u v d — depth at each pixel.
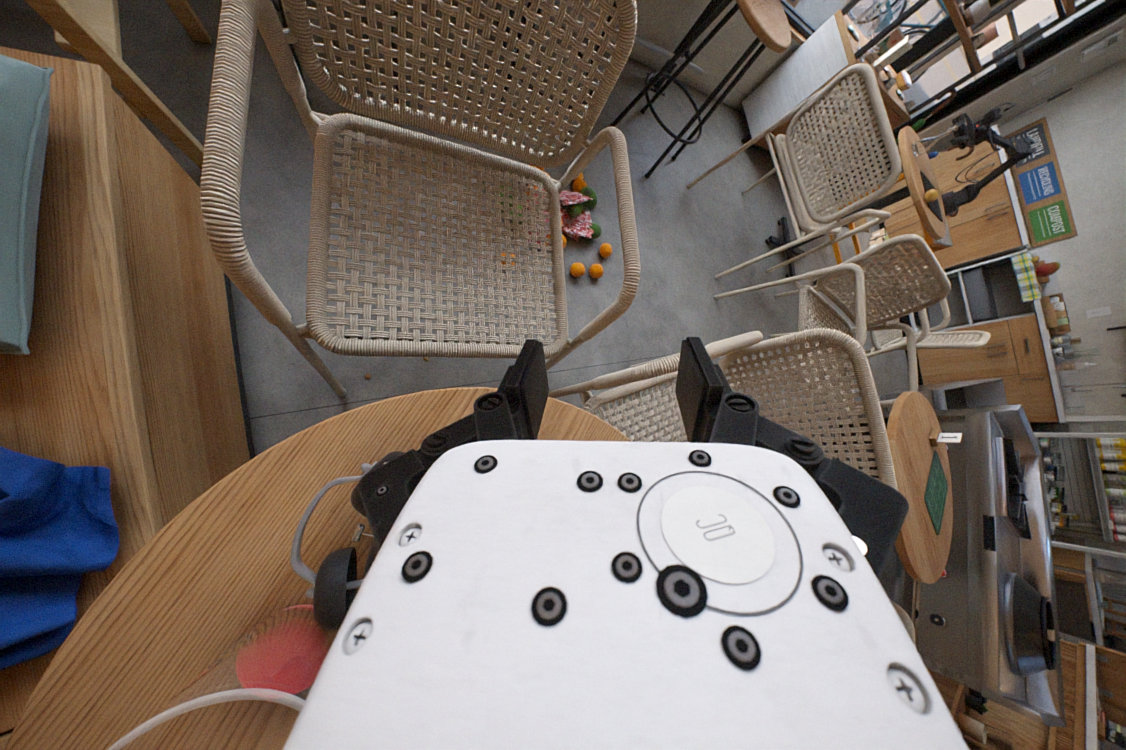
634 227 0.544
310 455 0.243
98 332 0.385
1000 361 2.570
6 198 0.317
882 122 1.003
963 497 1.304
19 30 0.627
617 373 0.629
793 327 2.050
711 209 1.770
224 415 0.622
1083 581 2.227
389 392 0.919
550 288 0.711
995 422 1.370
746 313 1.804
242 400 0.739
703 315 1.615
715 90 1.164
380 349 0.528
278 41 0.397
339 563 0.197
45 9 0.426
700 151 1.797
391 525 0.082
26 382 0.351
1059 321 2.391
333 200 0.525
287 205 0.843
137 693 0.183
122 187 0.439
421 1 0.417
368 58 0.463
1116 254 2.245
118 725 0.177
